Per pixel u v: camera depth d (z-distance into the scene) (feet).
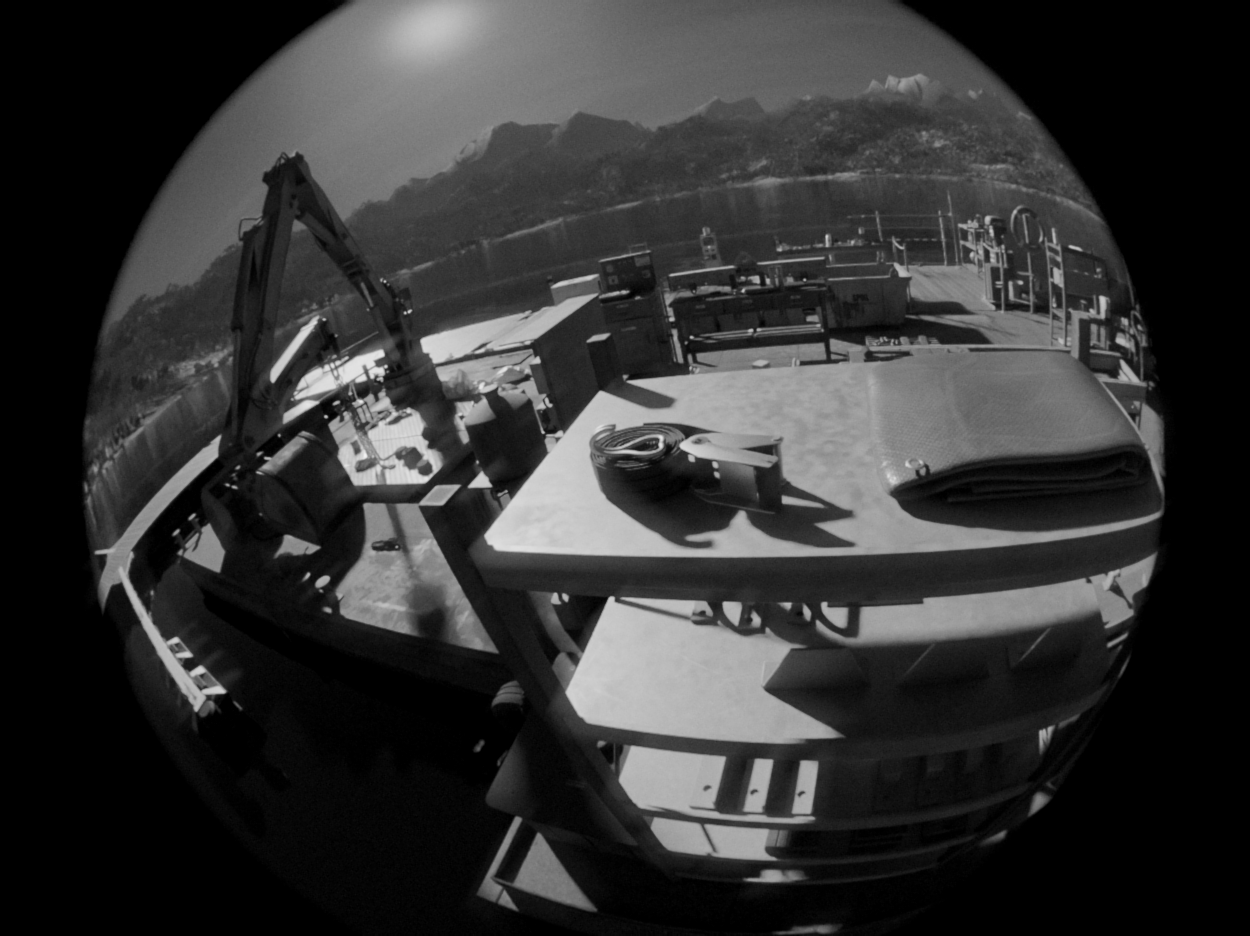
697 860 4.202
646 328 17.211
